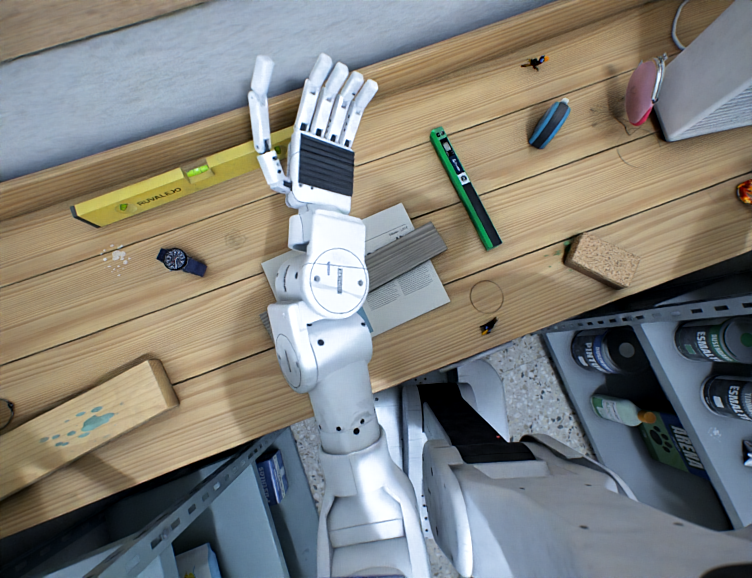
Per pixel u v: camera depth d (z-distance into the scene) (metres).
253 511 0.882
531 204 0.642
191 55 0.496
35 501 0.570
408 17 0.562
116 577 0.426
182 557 0.843
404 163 0.654
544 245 0.631
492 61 0.686
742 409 0.794
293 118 0.644
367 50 0.593
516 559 0.347
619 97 0.674
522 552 0.336
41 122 0.516
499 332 0.608
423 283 0.613
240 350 0.604
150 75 0.503
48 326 0.611
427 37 0.613
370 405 0.405
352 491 0.389
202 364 0.600
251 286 0.620
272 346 0.605
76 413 0.552
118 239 0.634
